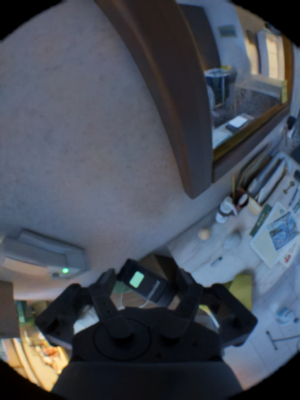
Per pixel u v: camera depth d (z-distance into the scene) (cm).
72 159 10.0
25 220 10.9
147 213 22.3
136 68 6.5
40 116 5.9
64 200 12.4
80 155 10.1
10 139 5.3
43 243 13.3
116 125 9.8
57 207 12.5
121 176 14.2
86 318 33.8
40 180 9.4
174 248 39.5
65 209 13.3
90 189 13.3
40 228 13.0
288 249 20.6
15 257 8.4
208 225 38.4
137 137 11.6
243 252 29.1
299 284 35.2
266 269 22.6
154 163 15.0
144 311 6.1
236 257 29.5
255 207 29.9
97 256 26.1
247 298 19.9
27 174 8.2
